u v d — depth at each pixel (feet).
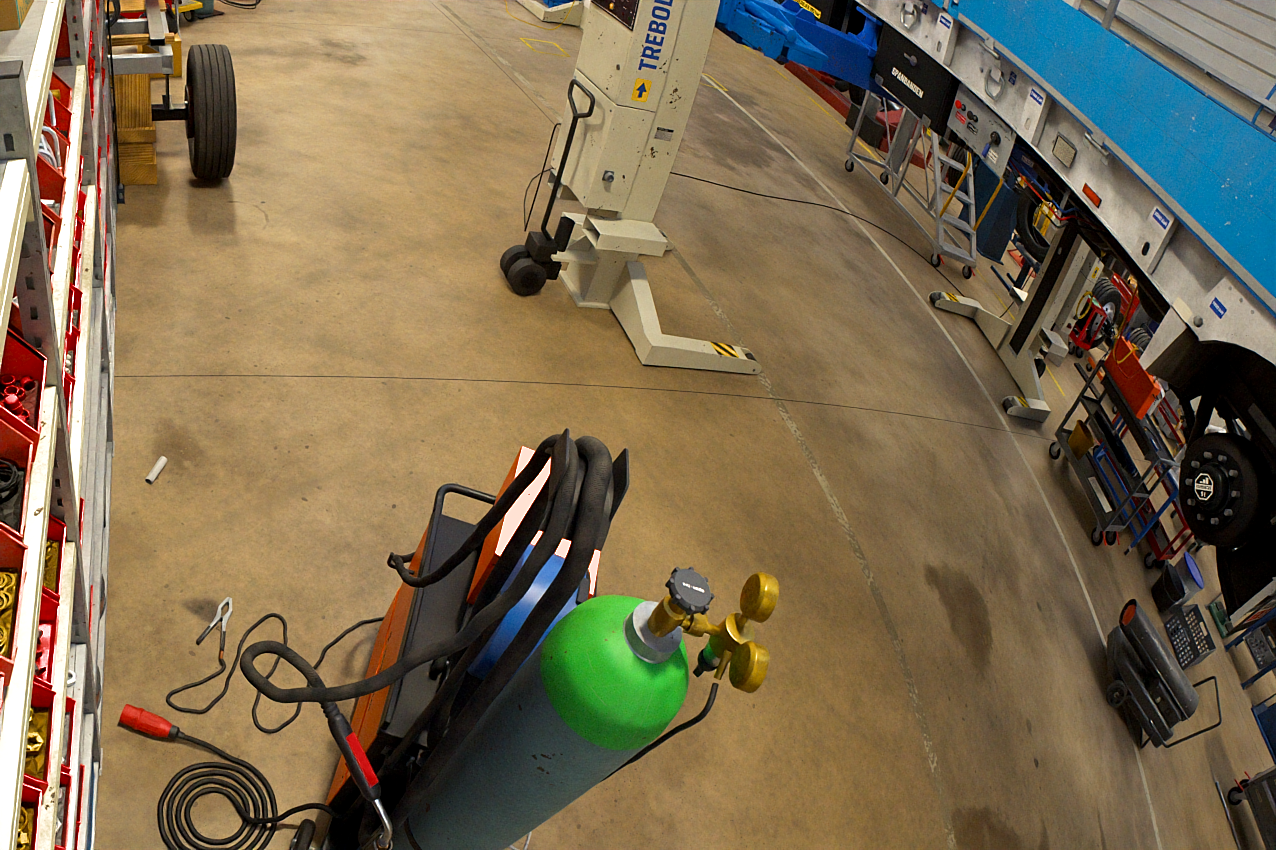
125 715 7.866
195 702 8.060
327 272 12.186
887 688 6.283
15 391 3.564
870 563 7.342
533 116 15.486
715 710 6.848
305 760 7.491
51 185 4.591
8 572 2.998
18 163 2.745
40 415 3.321
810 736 6.319
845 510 7.926
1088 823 3.437
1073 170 2.547
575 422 9.620
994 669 5.704
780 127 15.533
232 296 12.037
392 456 9.680
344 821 6.463
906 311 10.262
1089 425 7.162
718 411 9.377
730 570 7.823
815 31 6.224
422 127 15.257
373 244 12.568
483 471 9.335
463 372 10.450
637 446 9.215
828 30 6.114
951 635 6.297
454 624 5.651
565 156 9.493
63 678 4.149
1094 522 5.923
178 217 13.640
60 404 3.799
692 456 8.966
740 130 15.223
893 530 7.522
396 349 10.889
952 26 3.856
